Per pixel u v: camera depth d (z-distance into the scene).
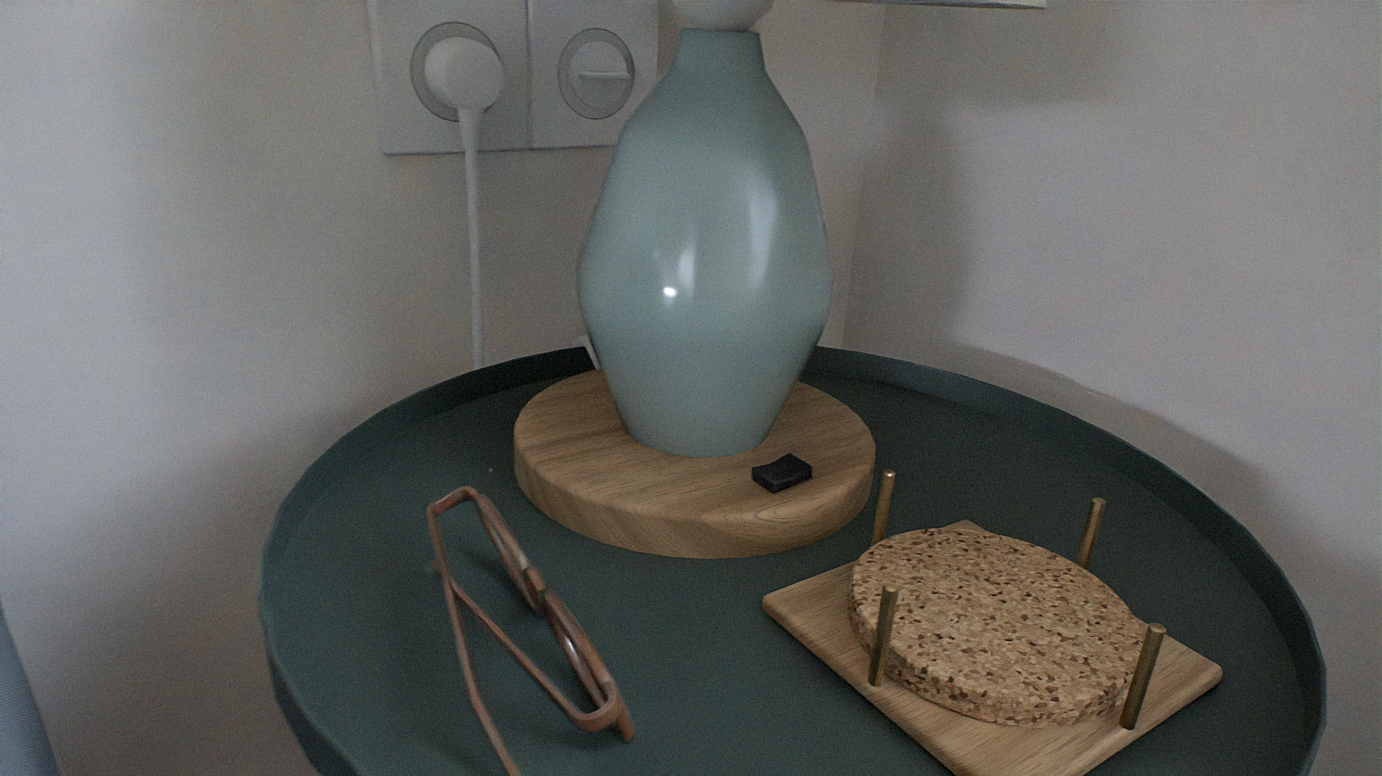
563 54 0.511
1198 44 0.476
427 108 0.480
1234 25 0.461
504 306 0.559
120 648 0.501
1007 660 0.293
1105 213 0.536
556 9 0.500
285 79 0.447
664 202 0.360
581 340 0.537
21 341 0.424
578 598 0.343
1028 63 0.560
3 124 0.392
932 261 0.650
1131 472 0.455
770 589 0.356
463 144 0.480
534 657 0.311
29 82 0.392
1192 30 0.478
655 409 0.397
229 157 0.446
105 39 0.402
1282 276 0.463
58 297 0.426
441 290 0.532
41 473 0.448
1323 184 0.441
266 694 0.561
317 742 0.253
